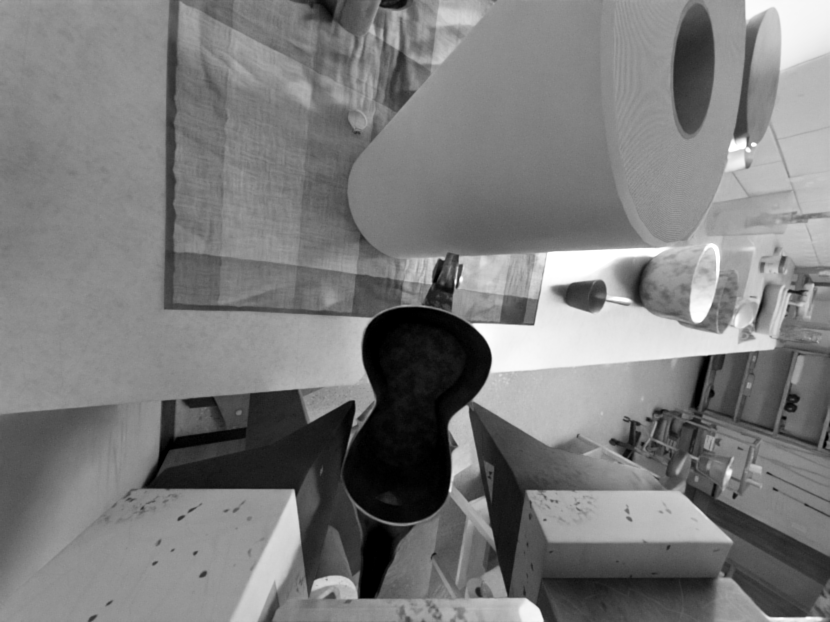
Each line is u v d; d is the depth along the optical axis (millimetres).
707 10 91
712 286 605
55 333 177
